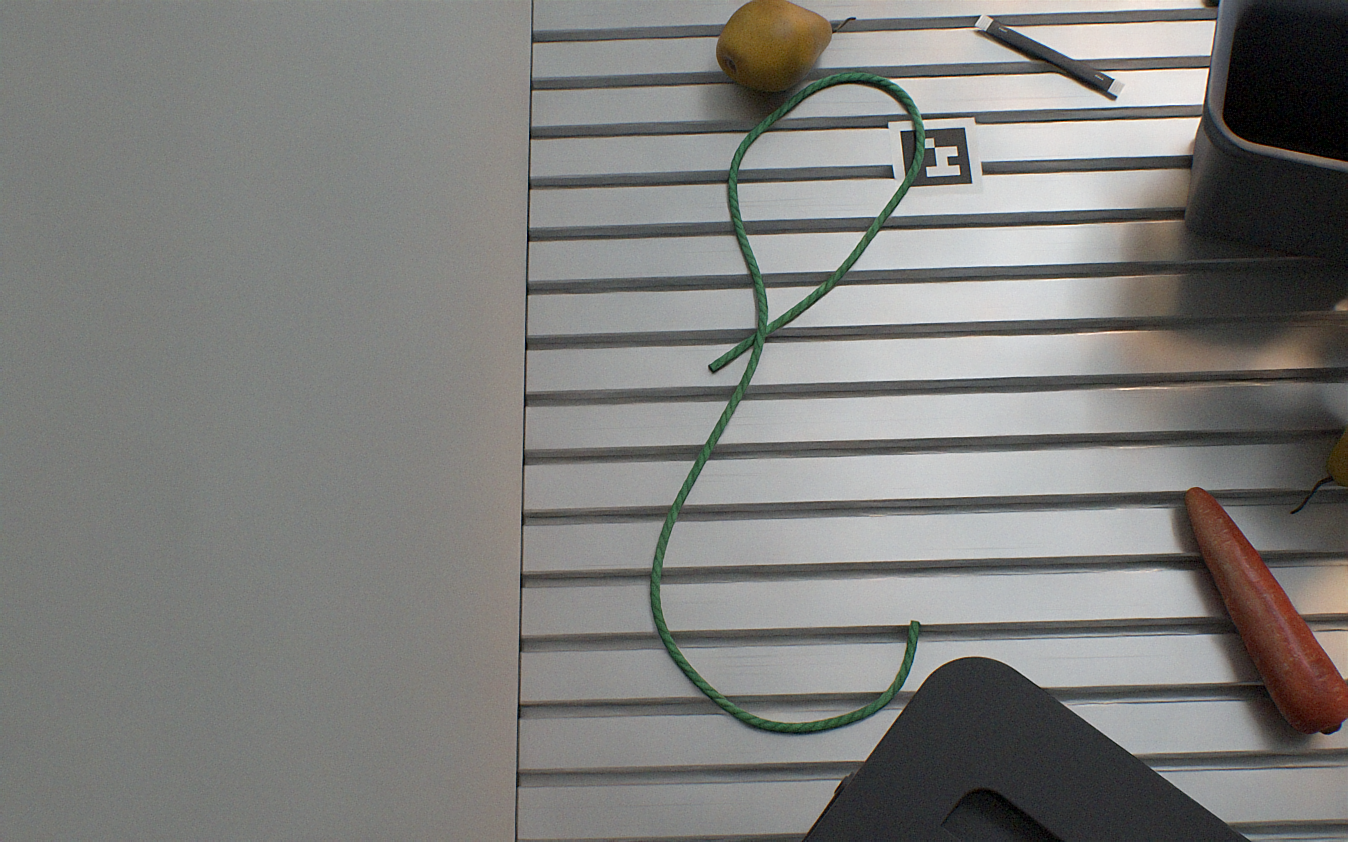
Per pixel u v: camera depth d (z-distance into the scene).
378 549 0.529
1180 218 1.017
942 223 1.018
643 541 0.929
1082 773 0.622
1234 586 0.879
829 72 1.059
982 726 0.630
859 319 0.982
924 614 0.907
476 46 0.803
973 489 0.936
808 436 0.953
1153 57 1.052
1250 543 0.893
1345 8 0.909
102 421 0.290
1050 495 0.934
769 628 0.907
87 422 0.283
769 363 0.972
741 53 1.001
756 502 0.937
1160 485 0.934
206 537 0.348
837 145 1.032
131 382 0.305
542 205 1.021
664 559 0.925
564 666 0.901
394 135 0.578
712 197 1.020
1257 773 0.866
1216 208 0.956
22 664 0.253
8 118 0.254
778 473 0.944
